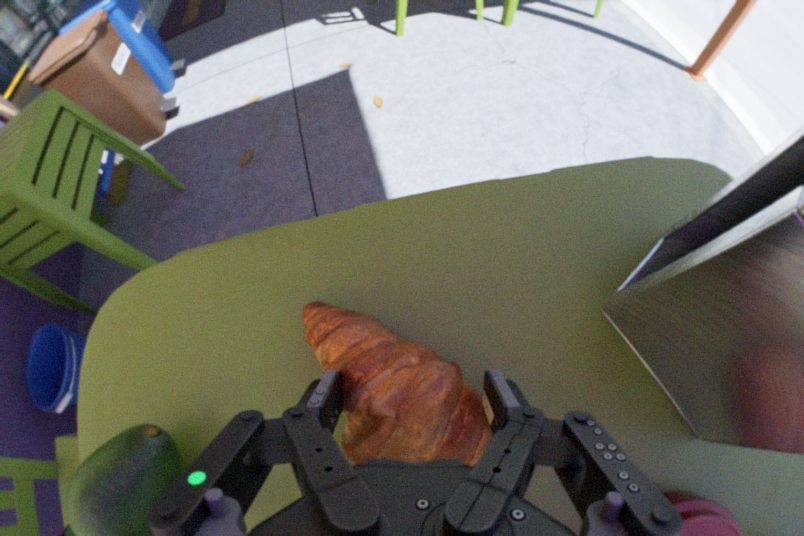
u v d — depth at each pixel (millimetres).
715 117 1116
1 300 661
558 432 101
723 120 1108
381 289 209
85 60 791
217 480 73
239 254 226
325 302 209
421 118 1167
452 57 1293
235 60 1439
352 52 1355
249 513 164
